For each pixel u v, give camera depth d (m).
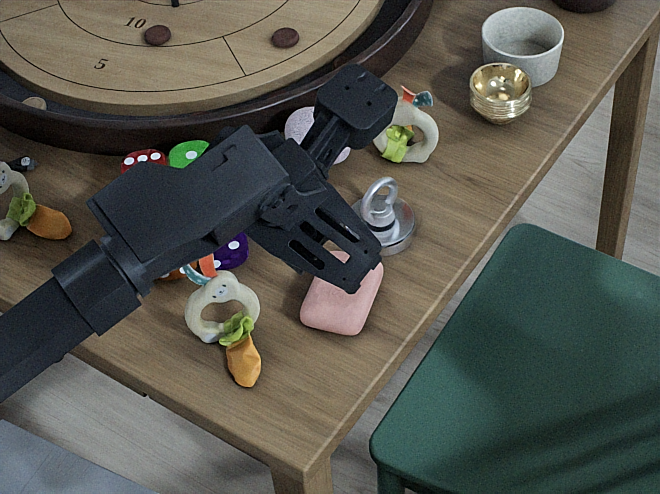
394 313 1.178
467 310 1.541
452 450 1.401
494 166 1.307
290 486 1.177
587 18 1.474
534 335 1.508
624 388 1.445
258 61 1.410
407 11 1.429
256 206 0.758
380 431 1.425
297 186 0.805
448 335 1.516
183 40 1.446
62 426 2.006
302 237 0.862
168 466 1.943
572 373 1.465
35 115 1.343
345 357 1.145
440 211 1.266
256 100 1.389
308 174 0.800
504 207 1.265
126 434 1.989
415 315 1.174
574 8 1.478
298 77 1.405
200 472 1.932
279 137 0.816
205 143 1.284
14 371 0.721
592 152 2.377
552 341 1.500
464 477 1.376
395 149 1.304
